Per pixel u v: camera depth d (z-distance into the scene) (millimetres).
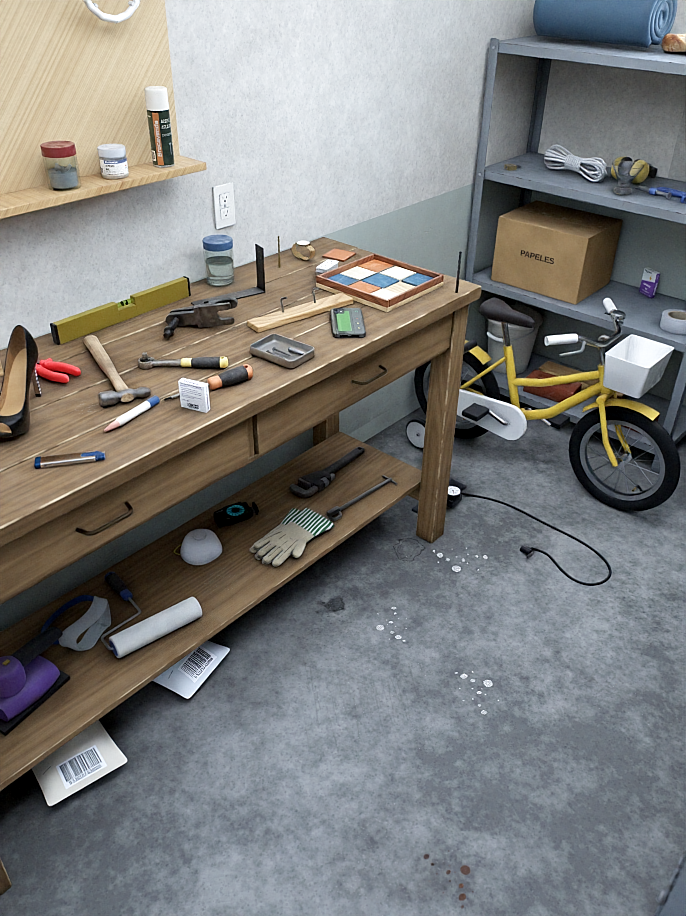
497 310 2789
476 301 3436
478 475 3000
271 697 2128
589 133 3068
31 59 1618
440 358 2293
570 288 3010
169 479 1591
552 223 3014
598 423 2737
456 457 3099
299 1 2092
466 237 3173
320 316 2005
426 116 2683
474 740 2027
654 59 2457
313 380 1778
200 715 2076
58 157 1657
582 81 3003
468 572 2551
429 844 1796
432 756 1986
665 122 2870
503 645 2296
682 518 2804
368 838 1806
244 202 2216
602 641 2315
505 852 1784
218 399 1650
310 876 1732
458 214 3064
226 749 1992
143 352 1752
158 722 2056
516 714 2096
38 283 1836
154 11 1780
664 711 2112
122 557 2392
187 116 1967
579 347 3490
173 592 2140
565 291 3029
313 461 2670
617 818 1857
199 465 1643
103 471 1429
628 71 2881
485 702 2127
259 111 2132
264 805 1868
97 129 1785
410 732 2044
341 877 1731
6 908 1665
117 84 1780
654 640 2322
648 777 1948
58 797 1829
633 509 2775
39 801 1867
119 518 1481
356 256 2367
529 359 3483
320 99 2284
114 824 1823
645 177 2842
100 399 1604
